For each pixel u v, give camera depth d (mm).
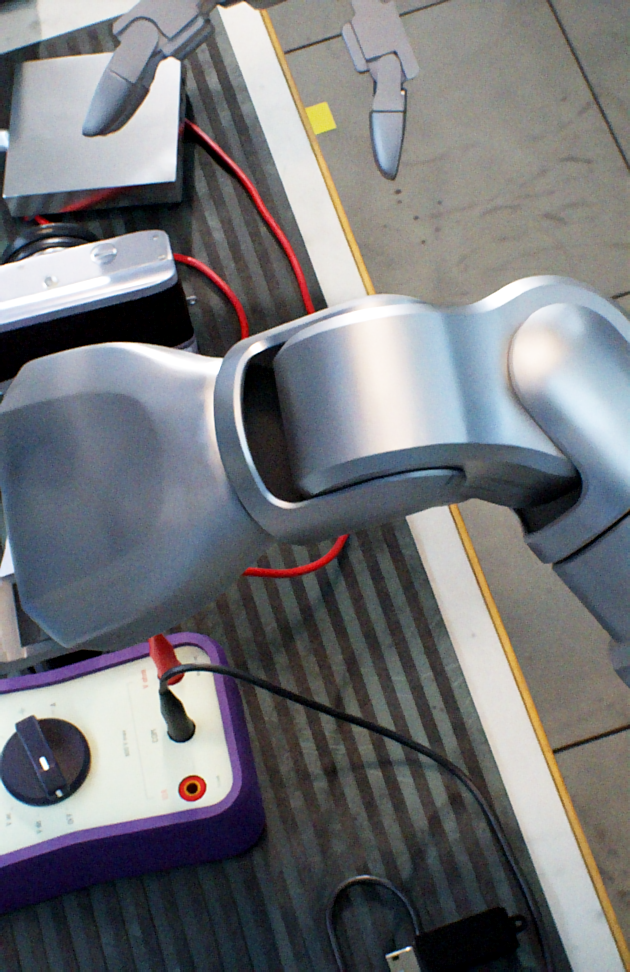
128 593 647
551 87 2211
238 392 620
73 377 662
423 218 2154
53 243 1050
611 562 619
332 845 954
